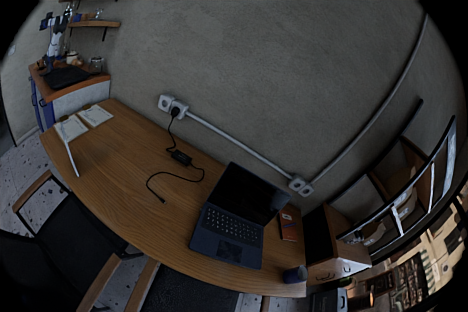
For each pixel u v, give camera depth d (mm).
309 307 954
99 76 536
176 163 649
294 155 689
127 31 431
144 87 642
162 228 421
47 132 283
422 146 329
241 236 533
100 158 435
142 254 770
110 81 641
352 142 540
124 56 532
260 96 568
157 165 583
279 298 982
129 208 399
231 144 741
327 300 849
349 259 507
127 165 497
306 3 258
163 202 482
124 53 520
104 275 250
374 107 412
